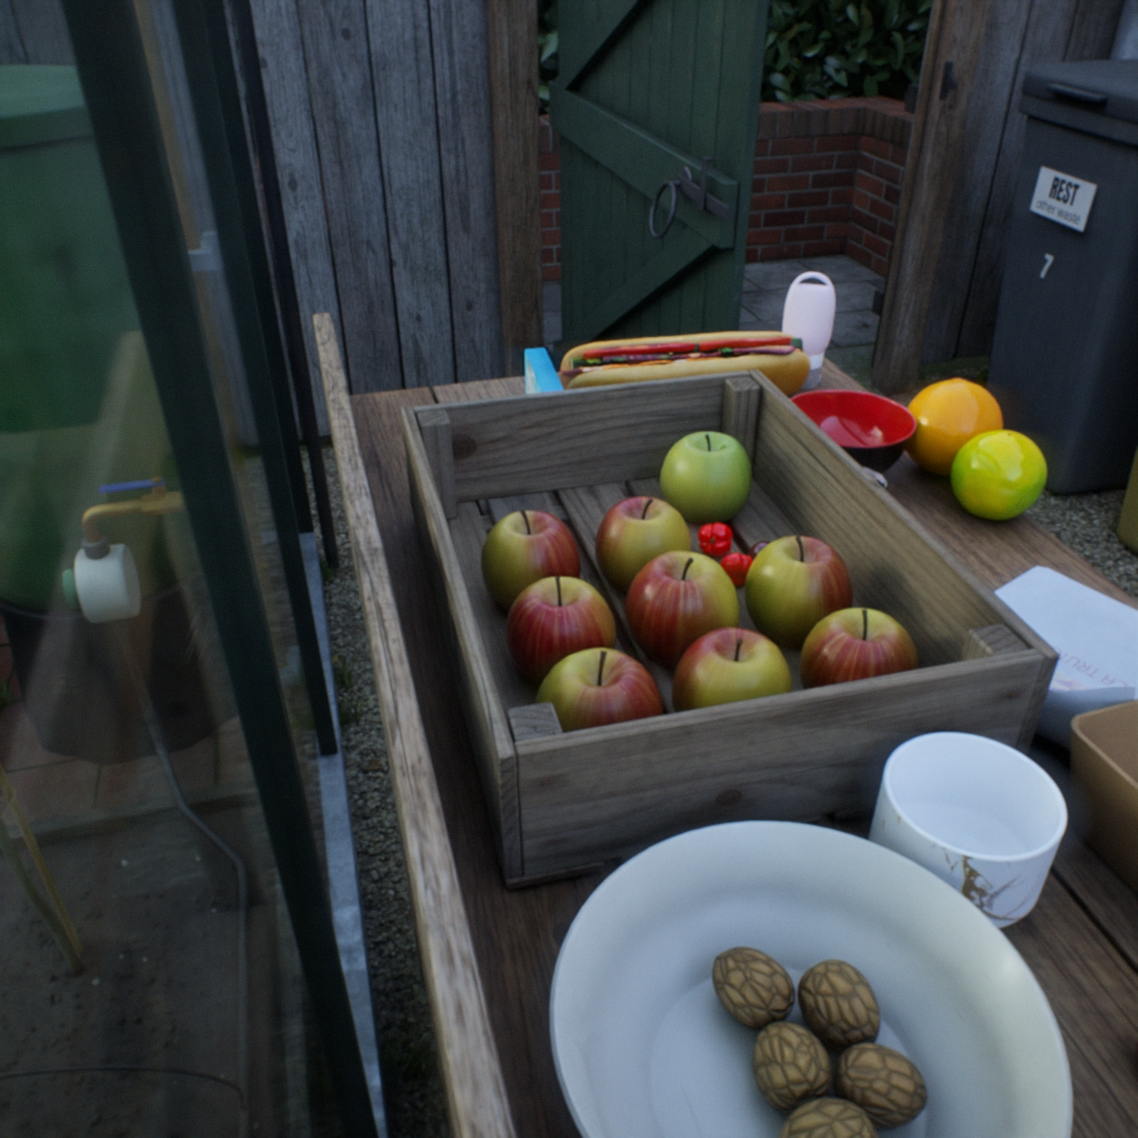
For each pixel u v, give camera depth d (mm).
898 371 3133
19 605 1705
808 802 541
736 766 511
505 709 624
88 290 1423
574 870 523
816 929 483
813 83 4363
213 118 1160
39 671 1775
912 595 644
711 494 771
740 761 509
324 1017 904
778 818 542
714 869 484
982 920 436
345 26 2331
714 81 1562
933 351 3252
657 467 867
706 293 1721
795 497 792
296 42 2323
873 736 524
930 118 2743
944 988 449
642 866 466
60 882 1457
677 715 489
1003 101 2855
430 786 464
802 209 4263
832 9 4199
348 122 2441
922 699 518
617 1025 443
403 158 2517
